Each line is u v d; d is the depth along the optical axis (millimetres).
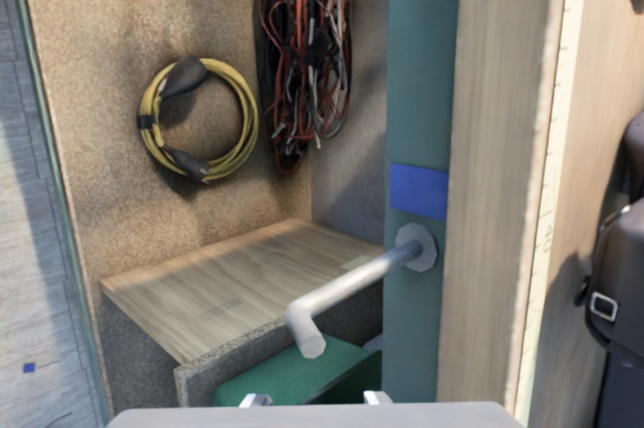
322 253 782
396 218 210
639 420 253
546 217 151
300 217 976
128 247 734
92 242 694
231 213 855
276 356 570
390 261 185
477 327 167
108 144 681
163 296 656
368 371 581
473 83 147
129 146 703
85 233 685
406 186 201
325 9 754
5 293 808
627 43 174
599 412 268
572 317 198
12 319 823
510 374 162
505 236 151
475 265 162
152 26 690
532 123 136
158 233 764
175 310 618
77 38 626
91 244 694
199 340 550
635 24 175
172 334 564
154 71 705
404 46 187
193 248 815
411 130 194
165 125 734
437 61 178
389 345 233
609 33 158
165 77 719
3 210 780
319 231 882
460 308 170
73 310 893
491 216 153
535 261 153
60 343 889
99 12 638
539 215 148
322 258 763
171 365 833
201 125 777
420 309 212
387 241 218
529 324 161
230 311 611
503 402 166
